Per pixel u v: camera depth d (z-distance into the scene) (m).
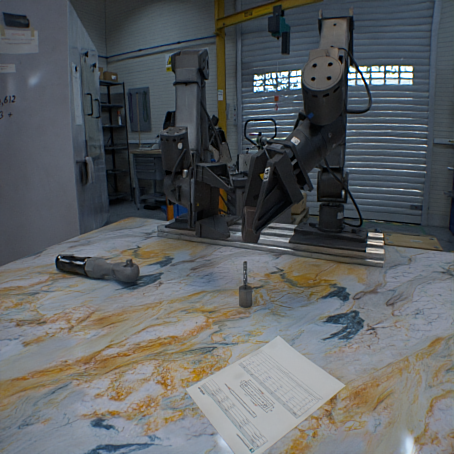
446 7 3.975
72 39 1.785
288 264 0.778
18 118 1.648
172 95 6.047
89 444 0.324
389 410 0.356
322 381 0.409
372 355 0.453
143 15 5.993
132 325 0.544
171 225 0.981
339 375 0.419
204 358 0.459
